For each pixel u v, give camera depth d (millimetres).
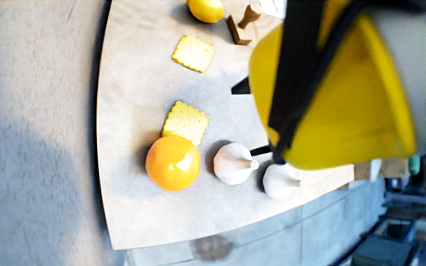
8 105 64
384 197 2190
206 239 1073
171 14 275
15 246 51
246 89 107
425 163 1687
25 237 62
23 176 75
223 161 236
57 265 86
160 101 251
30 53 81
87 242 158
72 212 141
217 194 263
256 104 78
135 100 237
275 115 68
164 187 188
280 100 62
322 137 58
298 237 1360
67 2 120
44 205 94
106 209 201
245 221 273
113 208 205
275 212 297
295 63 50
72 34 149
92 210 202
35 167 91
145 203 223
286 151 73
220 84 290
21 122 78
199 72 279
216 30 304
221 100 287
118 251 282
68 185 144
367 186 1941
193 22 289
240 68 310
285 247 1295
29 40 77
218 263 1074
